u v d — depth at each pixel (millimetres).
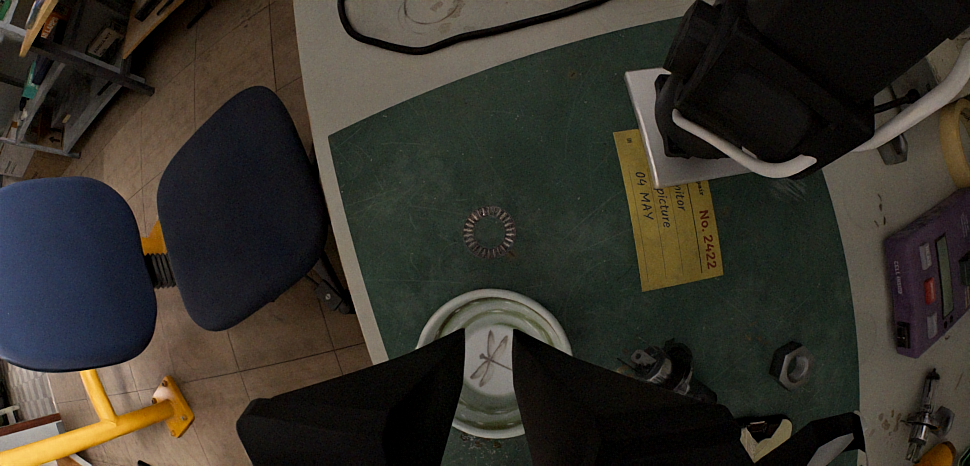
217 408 1210
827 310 208
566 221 248
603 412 58
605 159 245
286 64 1201
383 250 269
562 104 251
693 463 51
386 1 281
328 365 1120
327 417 56
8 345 275
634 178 240
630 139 241
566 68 251
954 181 173
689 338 229
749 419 213
